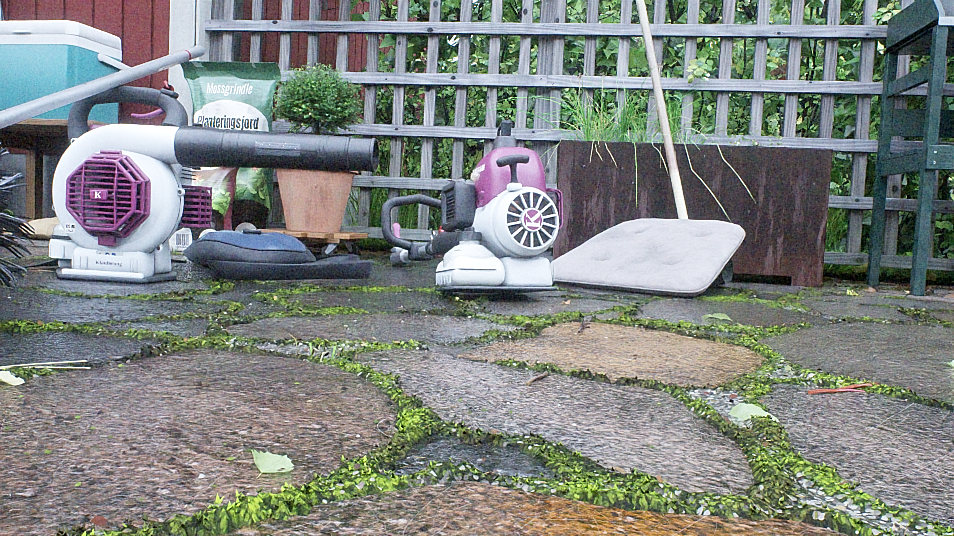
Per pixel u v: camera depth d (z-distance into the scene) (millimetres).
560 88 2799
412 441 542
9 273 908
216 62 2713
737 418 664
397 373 763
